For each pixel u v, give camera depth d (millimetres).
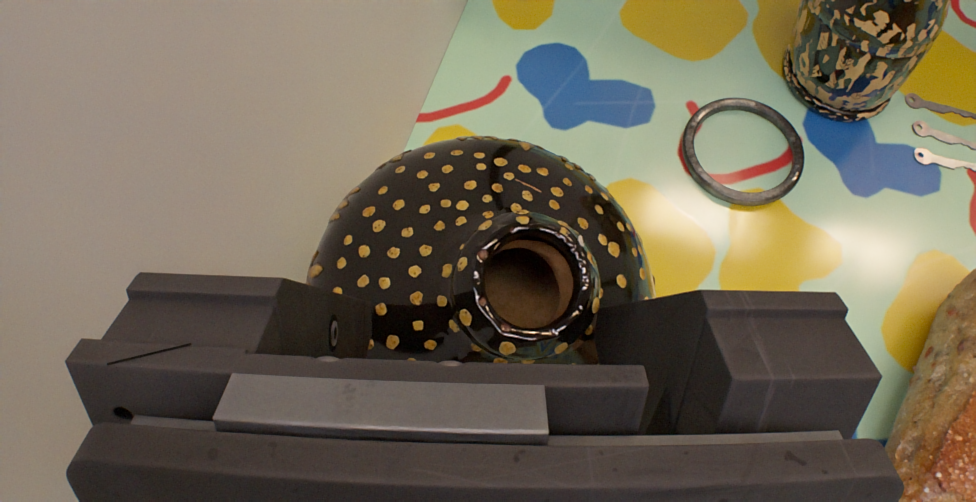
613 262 209
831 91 387
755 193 388
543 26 466
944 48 431
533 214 173
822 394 92
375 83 364
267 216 287
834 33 351
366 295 198
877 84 365
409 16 386
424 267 193
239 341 93
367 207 211
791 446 74
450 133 434
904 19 319
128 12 179
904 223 378
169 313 97
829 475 70
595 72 445
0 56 142
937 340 305
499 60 456
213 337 93
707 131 417
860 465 71
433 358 189
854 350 95
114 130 187
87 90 172
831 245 377
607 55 450
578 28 463
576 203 212
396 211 205
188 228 234
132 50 185
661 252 385
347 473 70
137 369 82
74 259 182
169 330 94
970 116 404
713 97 428
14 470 171
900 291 360
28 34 148
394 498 70
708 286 374
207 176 238
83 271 187
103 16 171
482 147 222
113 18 174
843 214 384
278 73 268
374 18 342
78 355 83
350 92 337
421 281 192
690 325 108
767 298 103
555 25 466
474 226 194
